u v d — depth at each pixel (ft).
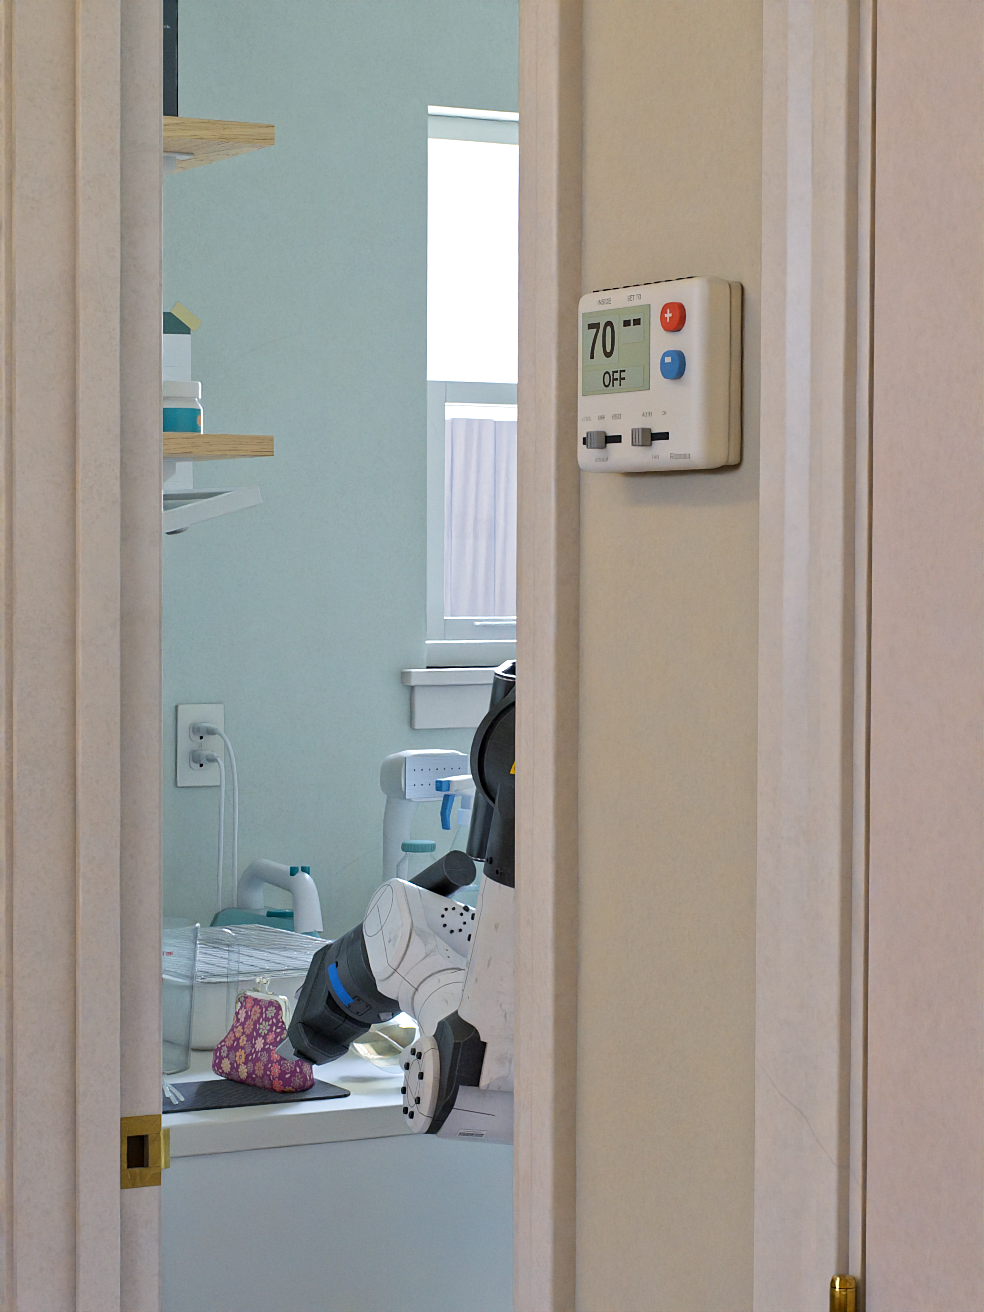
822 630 4.548
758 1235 4.687
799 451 4.586
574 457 5.240
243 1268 9.063
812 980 4.585
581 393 5.061
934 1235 4.379
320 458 13.914
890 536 4.452
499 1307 9.483
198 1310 8.998
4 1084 7.872
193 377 13.603
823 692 4.549
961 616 4.304
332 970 8.942
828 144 4.520
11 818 7.855
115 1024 7.941
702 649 4.905
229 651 13.731
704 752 4.903
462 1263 9.415
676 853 4.983
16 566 7.808
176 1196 8.952
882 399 4.466
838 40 4.500
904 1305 4.446
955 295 4.307
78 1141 7.913
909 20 4.395
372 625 14.068
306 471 13.882
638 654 5.081
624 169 5.101
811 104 4.559
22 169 7.781
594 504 5.204
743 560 4.795
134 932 7.996
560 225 5.212
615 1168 5.170
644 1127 5.084
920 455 4.385
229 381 13.687
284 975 10.281
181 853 13.652
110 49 7.845
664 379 4.829
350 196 13.942
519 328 5.374
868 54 4.480
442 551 14.520
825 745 4.548
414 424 14.136
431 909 8.654
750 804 4.786
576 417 5.239
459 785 12.969
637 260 5.068
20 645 7.820
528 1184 5.380
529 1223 5.379
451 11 14.156
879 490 4.475
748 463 4.778
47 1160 7.902
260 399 13.762
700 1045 4.925
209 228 13.616
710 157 4.865
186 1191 8.967
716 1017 4.882
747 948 4.799
